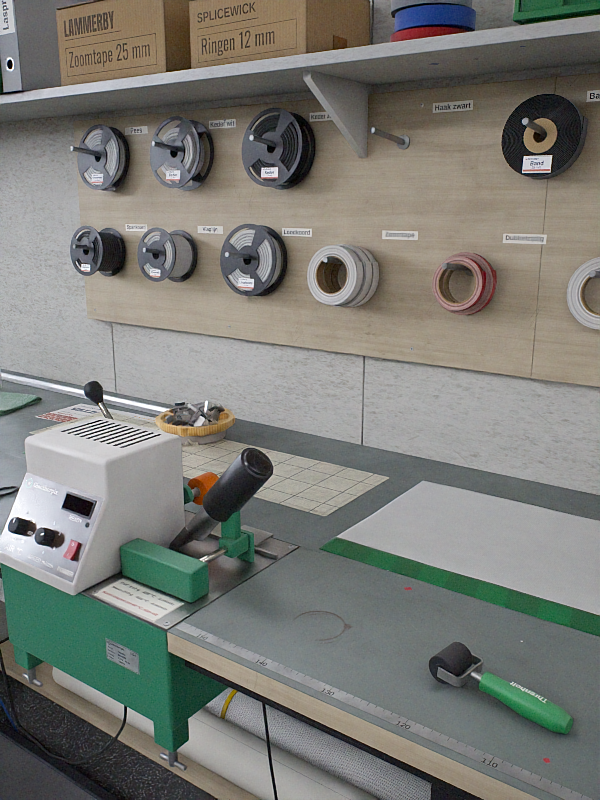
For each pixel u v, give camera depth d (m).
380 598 1.097
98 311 2.216
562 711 0.815
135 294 2.109
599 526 1.338
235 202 1.835
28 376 2.484
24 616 1.233
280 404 1.919
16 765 1.850
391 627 1.022
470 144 1.469
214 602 1.086
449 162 1.501
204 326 1.982
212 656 0.970
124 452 1.147
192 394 2.096
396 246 1.608
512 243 1.462
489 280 1.467
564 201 1.389
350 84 1.512
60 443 1.190
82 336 2.321
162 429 1.779
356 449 1.755
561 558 1.218
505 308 1.498
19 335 2.512
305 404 1.872
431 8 1.280
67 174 2.204
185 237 1.943
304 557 1.223
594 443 1.476
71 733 2.100
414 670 0.929
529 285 1.460
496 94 1.420
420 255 1.580
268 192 1.772
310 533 1.311
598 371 1.419
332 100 1.469
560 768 0.768
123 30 1.619
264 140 1.638
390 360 1.704
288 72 1.421
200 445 1.778
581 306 1.372
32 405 2.131
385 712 0.851
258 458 1.118
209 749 1.673
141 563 1.128
